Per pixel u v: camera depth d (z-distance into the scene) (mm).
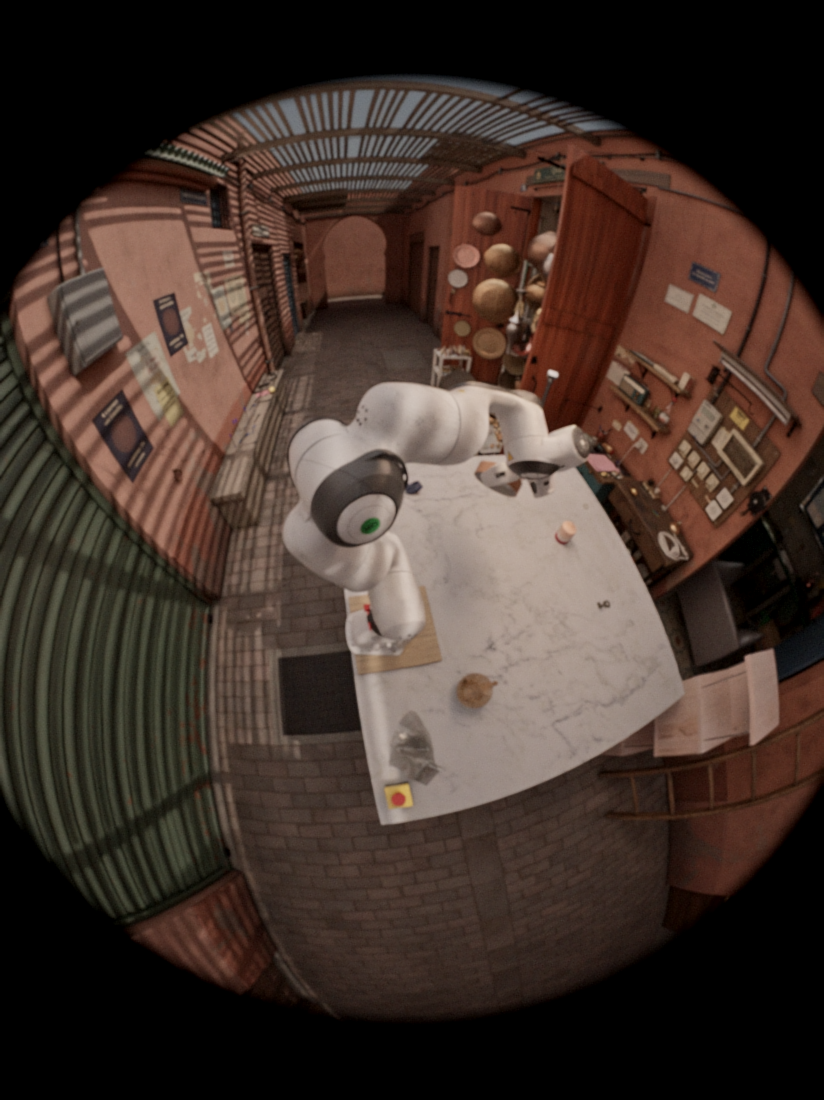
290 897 739
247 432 2248
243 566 1996
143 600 1102
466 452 373
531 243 951
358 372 3822
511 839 1048
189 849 624
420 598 583
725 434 783
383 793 641
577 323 1200
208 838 816
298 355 4393
